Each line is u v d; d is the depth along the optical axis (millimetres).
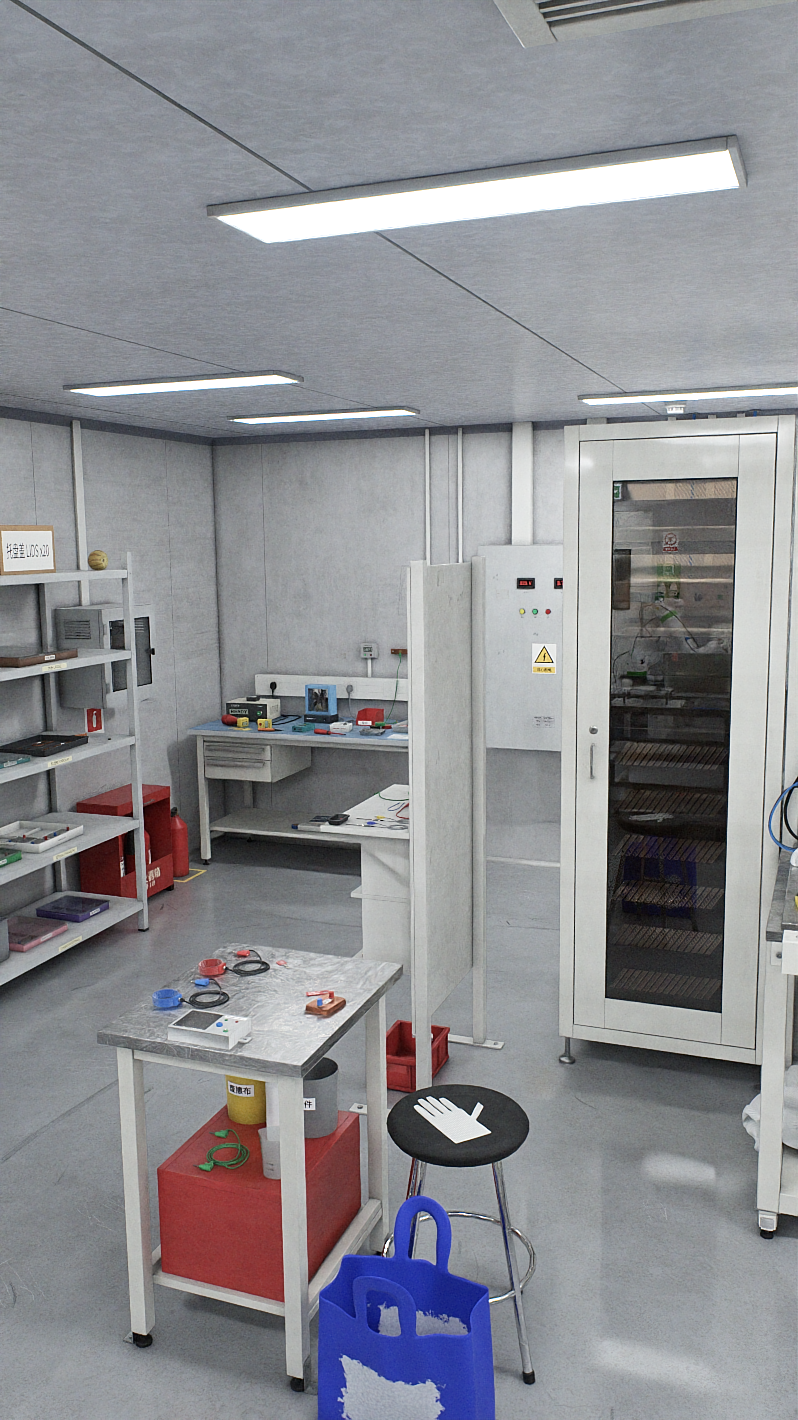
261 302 2964
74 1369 2606
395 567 6599
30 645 5433
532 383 4617
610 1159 3449
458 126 1713
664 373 4384
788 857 3576
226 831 6832
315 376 4330
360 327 3336
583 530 3786
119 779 6157
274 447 6767
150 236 2307
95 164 1862
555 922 5568
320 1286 2602
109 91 1561
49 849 4933
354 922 5609
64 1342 2694
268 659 6982
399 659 6671
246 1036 2507
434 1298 2462
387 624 6667
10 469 5252
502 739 6283
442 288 2828
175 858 6382
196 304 2978
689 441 3625
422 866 3540
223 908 5851
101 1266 2974
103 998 4720
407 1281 2481
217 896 6050
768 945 2929
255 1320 2760
